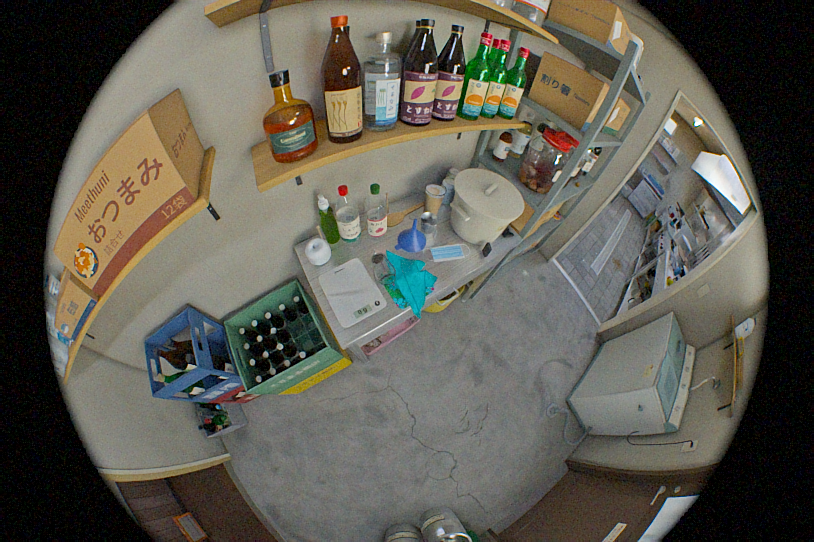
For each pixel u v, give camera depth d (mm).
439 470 1097
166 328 559
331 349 859
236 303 851
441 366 1429
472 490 1021
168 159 159
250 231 637
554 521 615
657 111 394
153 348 532
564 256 1982
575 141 695
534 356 1494
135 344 471
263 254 757
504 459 1131
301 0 143
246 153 428
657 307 952
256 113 358
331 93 307
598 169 1057
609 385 976
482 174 810
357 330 703
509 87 490
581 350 1529
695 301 587
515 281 1780
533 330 1591
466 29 369
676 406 440
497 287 1738
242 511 694
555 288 1789
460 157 951
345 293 738
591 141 469
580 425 1221
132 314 403
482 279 1306
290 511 815
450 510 924
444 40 397
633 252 2255
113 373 311
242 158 431
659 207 2529
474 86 436
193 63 134
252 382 785
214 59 166
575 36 231
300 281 1046
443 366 1430
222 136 342
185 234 452
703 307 511
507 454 1149
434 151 835
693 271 607
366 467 1077
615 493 453
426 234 901
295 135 330
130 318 400
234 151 398
